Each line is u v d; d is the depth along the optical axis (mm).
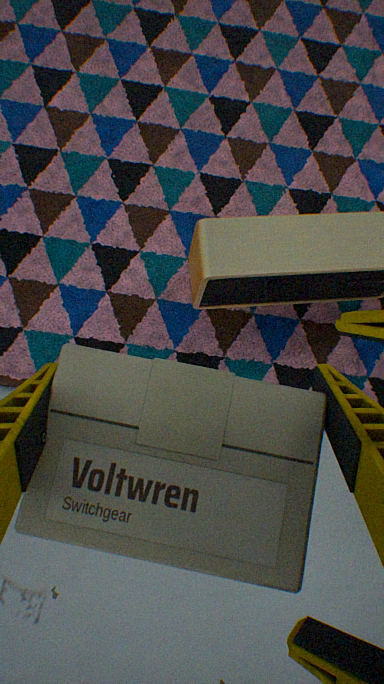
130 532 140
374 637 354
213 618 347
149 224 401
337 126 438
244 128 429
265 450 145
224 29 449
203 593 350
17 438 124
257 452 145
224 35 447
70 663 333
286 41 452
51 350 372
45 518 141
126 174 409
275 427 147
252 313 393
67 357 152
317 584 358
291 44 452
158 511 141
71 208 398
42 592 340
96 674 333
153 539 140
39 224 393
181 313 388
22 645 333
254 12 456
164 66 435
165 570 351
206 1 454
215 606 349
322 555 363
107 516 141
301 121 435
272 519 141
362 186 427
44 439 143
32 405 138
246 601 351
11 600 338
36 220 393
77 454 145
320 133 434
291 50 450
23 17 432
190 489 143
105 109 420
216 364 382
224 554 139
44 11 435
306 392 149
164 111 425
